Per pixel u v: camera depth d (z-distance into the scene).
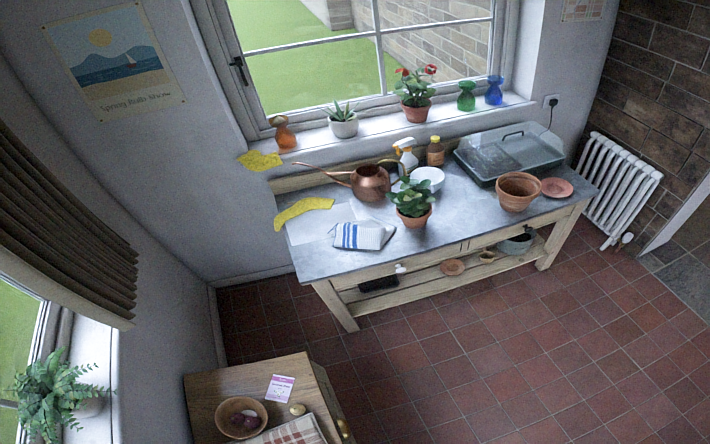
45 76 0.861
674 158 1.422
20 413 0.431
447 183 1.441
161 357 0.962
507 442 1.024
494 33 1.518
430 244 1.174
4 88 0.754
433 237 1.201
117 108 1.014
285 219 1.274
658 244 1.816
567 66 1.573
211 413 0.860
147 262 1.244
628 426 1.006
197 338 1.292
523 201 1.191
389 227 1.233
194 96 1.092
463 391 1.256
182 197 1.328
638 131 1.578
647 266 1.752
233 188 1.388
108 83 0.955
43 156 0.866
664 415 1.016
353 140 1.417
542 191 1.344
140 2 0.850
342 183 1.381
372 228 1.183
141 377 0.796
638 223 1.724
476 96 1.688
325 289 1.164
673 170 1.441
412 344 1.484
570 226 1.513
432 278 1.609
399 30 1.375
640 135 1.573
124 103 1.013
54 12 0.768
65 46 0.836
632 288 1.641
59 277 0.627
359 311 1.462
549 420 1.091
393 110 1.589
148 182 1.229
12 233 0.551
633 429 0.990
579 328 1.481
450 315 1.618
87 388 0.530
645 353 1.304
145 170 1.193
